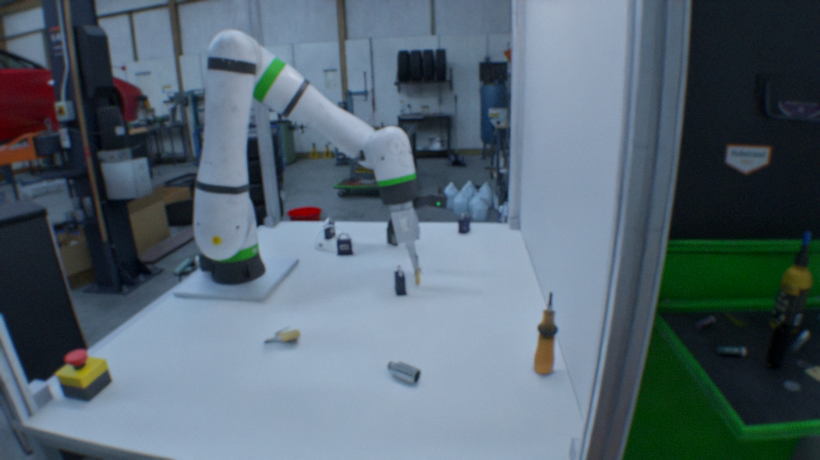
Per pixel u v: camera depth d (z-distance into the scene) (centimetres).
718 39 73.0
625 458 103.9
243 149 97.2
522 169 154.2
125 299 308.6
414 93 874.4
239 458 62.1
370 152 112.0
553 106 96.4
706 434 99.1
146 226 411.7
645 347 44.9
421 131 896.9
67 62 271.3
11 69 306.9
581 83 71.4
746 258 84.2
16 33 941.8
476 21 827.2
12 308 135.9
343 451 63.5
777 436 51.5
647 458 103.3
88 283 337.7
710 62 74.5
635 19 37.4
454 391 76.0
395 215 112.6
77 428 66.5
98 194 303.3
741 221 82.9
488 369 81.6
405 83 829.6
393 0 833.1
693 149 80.0
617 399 47.8
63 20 263.4
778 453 98.7
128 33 913.4
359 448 64.0
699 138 79.2
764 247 82.6
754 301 85.2
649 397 97.4
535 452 61.5
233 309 108.1
